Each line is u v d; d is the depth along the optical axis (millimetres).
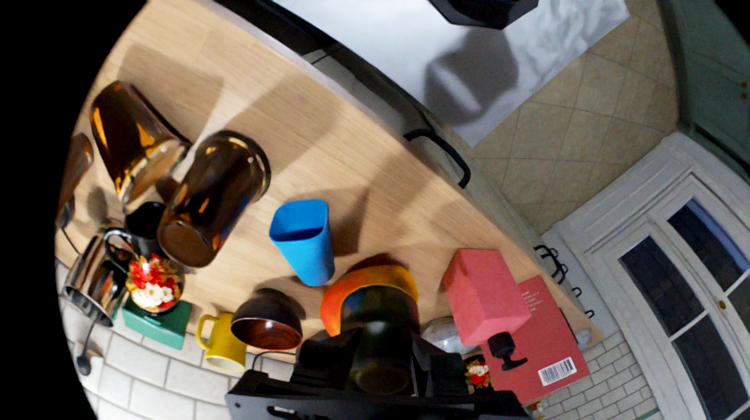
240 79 164
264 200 262
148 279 198
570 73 1013
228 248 295
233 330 323
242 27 133
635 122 1267
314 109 209
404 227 342
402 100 762
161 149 134
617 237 1503
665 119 1264
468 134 470
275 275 353
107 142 93
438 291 469
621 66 982
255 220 278
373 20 290
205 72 145
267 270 342
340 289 326
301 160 242
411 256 385
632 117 1237
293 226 293
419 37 324
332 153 246
